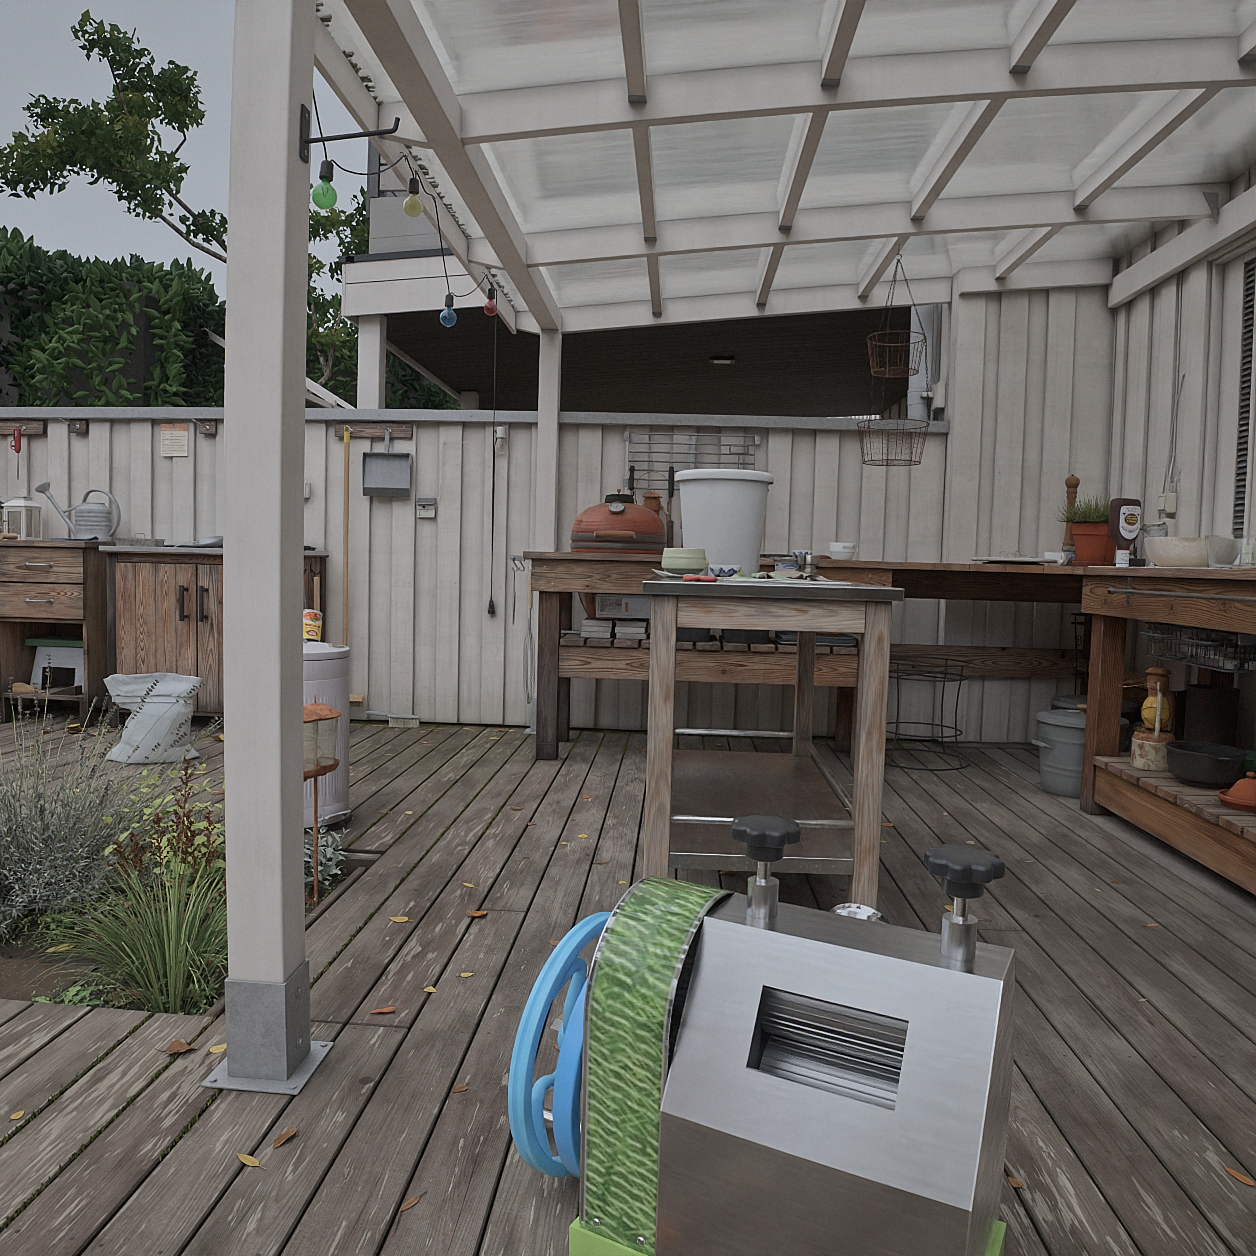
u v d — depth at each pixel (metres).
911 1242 0.872
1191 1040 1.704
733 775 2.836
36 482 4.835
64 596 4.351
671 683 2.038
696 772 2.864
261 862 1.478
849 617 2.015
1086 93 2.423
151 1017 1.705
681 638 4.027
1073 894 2.501
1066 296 4.394
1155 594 2.739
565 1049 1.144
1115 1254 1.144
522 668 4.777
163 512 4.812
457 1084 1.520
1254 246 3.355
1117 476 4.357
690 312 4.595
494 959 2.013
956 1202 0.852
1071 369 4.416
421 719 4.821
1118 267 4.367
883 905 2.400
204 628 4.353
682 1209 0.995
